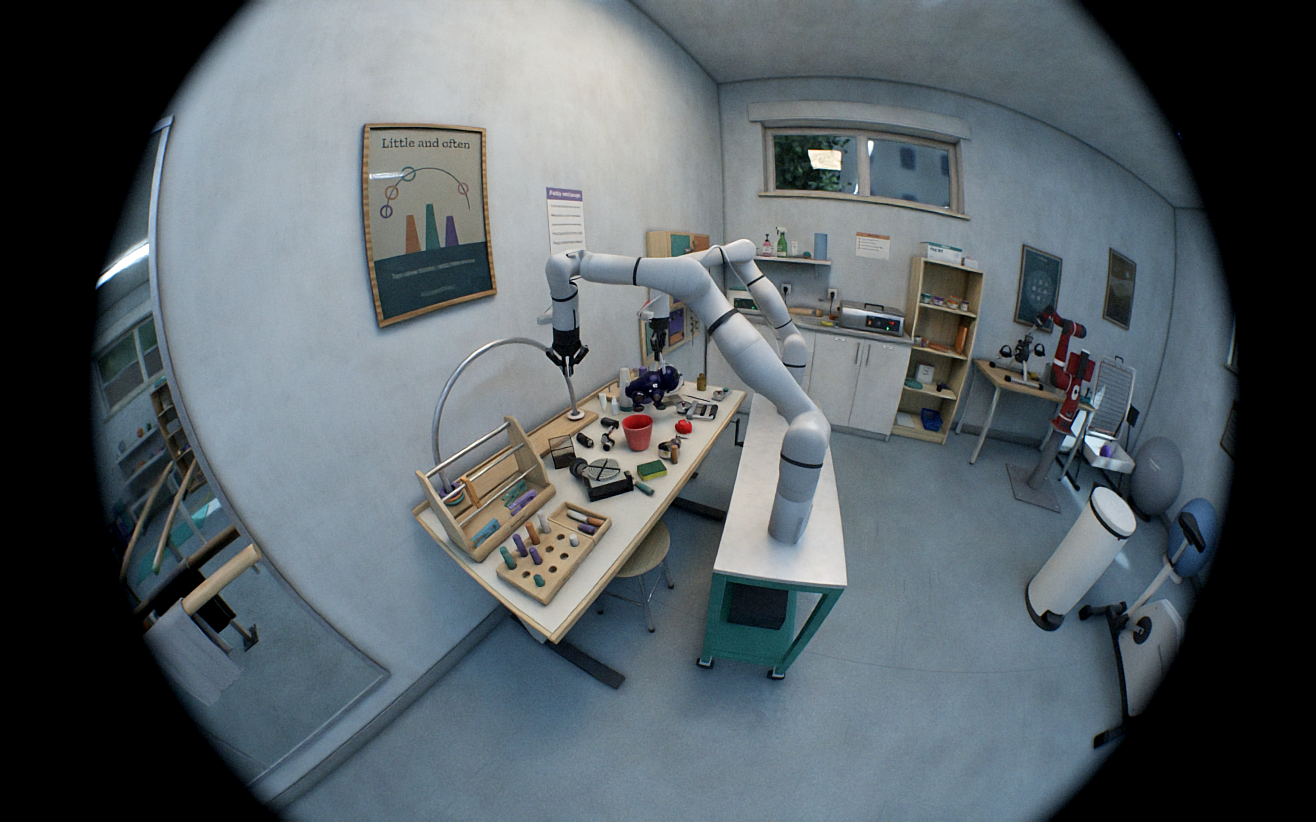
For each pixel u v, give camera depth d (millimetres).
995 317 1827
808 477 635
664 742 722
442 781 405
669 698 892
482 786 447
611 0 871
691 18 1157
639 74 1282
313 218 407
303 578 443
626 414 1379
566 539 734
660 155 1665
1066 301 1311
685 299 660
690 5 1016
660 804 488
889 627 1007
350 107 349
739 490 925
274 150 222
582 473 944
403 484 786
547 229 1127
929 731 498
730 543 748
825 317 2554
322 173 378
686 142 1893
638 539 775
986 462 1870
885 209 2027
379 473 711
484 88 670
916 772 363
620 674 959
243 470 322
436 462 781
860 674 850
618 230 1506
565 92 954
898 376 2092
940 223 1821
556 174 1080
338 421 588
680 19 1172
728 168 2502
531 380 1225
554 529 763
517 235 1015
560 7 696
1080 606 500
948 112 1307
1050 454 1286
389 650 662
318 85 225
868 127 1820
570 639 1126
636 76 1269
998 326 1835
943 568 1192
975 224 1643
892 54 1070
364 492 665
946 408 2218
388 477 739
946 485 1755
